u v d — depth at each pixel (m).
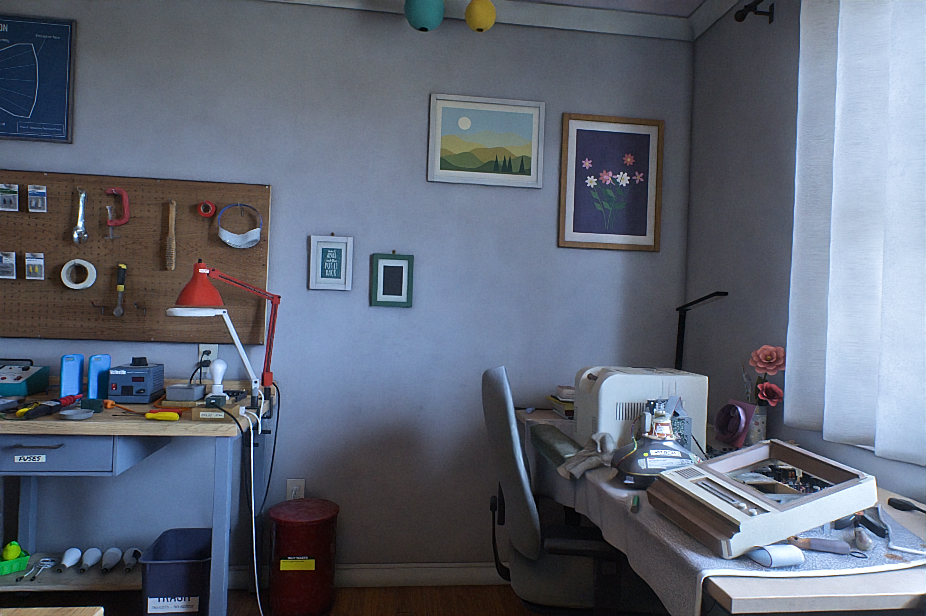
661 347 2.571
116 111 2.308
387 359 2.433
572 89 2.522
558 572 1.608
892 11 1.410
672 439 1.426
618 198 2.538
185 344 2.340
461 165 2.459
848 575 0.973
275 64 2.378
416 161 2.445
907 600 0.915
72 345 2.291
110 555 2.147
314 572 2.139
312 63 2.395
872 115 1.513
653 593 1.528
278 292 2.382
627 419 1.709
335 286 2.387
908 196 1.352
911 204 1.348
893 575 0.979
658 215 2.551
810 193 1.691
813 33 1.690
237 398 2.161
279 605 2.128
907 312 1.347
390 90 2.432
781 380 1.921
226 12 2.356
